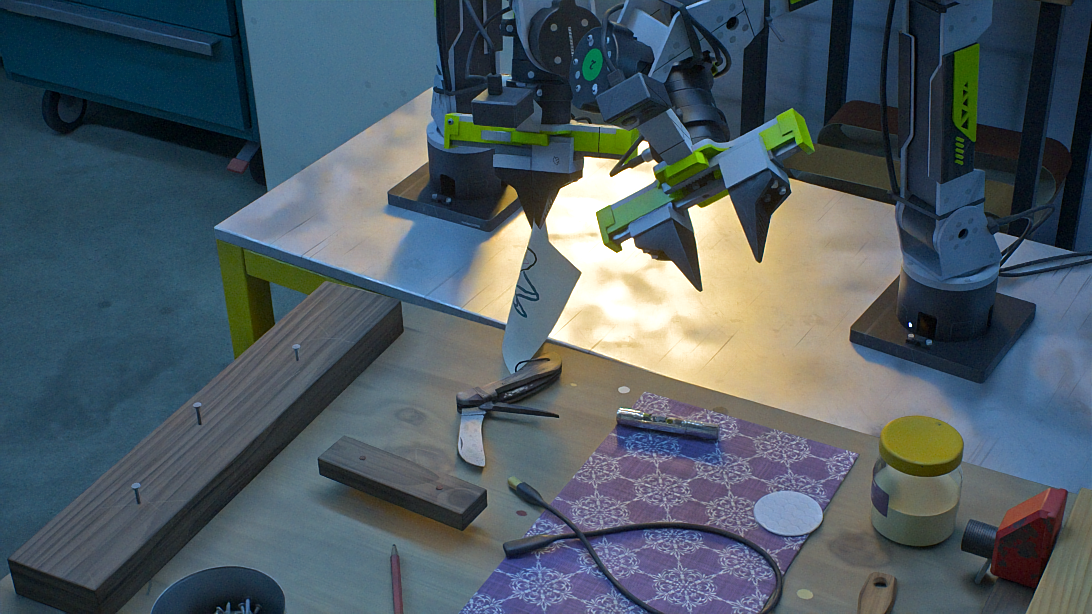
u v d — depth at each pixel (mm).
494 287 1781
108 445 2735
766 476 1449
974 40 1480
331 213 1925
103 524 1361
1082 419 1560
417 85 2811
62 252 3264
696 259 1327
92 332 3021
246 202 3416
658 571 1349
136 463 1428
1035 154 2443
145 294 3126
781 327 1703
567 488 1441
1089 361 1639
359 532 1402
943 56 1468
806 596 1323
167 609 1266
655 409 1535
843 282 1773
